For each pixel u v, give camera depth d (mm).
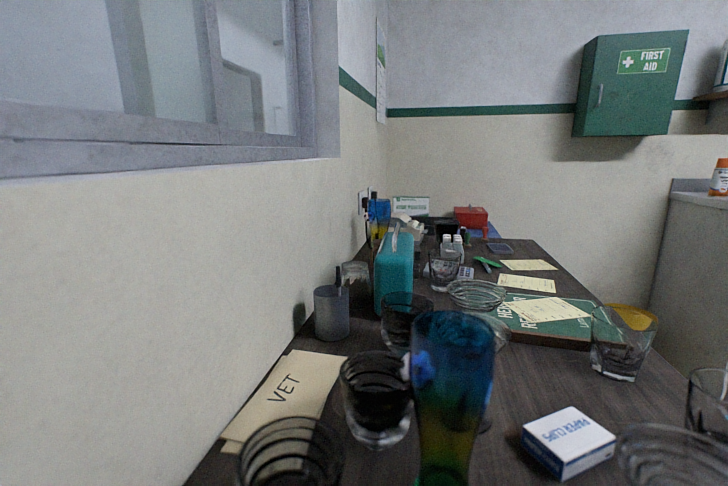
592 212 1973
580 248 2033
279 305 665
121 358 326
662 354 1894
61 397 274
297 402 536
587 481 414
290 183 692
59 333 270
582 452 416
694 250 1699
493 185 2033
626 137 1853
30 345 251
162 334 375
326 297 765
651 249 1966
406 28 1913
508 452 454
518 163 1979
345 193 1131
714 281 1574
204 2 540
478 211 1887
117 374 323
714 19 1670
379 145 1784
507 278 1057
